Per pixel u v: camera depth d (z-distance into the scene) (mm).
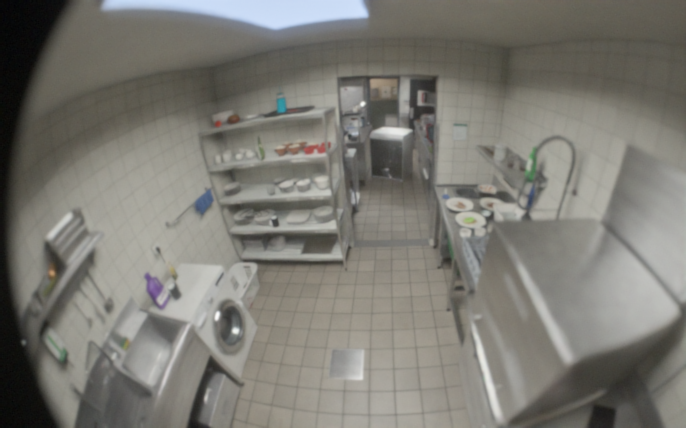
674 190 662
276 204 2813
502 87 2356
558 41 1341
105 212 754
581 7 632
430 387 1762
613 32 767
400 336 2182
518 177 1847
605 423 719
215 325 1380
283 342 1985
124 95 759
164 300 1150
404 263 3054
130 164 981
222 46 1139
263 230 2488
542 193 1877
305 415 1443
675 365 598
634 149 863
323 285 2664
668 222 701
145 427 411
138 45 412
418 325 2297
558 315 648
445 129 2568
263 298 2398
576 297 704
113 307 729
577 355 528
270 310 2278
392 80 8569
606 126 1108
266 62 1934
